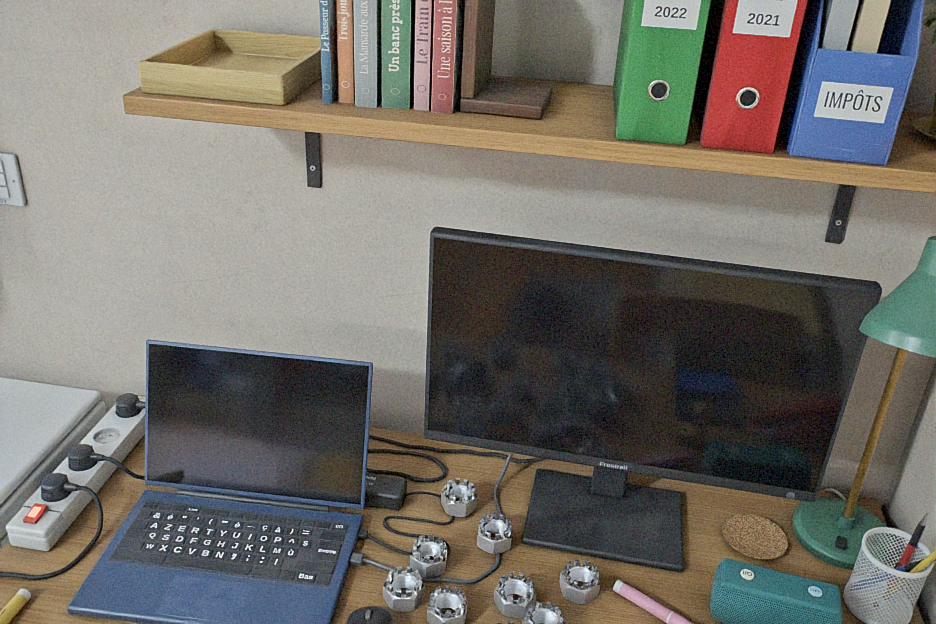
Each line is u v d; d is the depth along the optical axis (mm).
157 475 1230
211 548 1141
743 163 889
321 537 1166
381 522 1219
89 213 1334
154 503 1209
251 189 1268
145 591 1073
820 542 1197
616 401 1137
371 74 953
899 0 898
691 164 899
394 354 1363
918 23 827
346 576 1128
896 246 1147
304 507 1212
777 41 838
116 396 1502
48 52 1220
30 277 1411
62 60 1222
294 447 1202
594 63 1101
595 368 1120
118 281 1386
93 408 1408
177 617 1040
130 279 1380
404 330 1339
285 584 1093
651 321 1073
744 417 1110
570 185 1183
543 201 1201
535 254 1062
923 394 1241
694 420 1127
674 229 1188
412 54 954
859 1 841
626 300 1066
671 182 1157
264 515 1198
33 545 1136
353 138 1204
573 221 1207
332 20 944
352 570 1138
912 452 1255
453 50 931
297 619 1046
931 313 857
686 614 1099
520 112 957
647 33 854
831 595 1045
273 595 1076
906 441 1281
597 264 1051
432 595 1064
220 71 953
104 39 1196
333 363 1174
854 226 1144
